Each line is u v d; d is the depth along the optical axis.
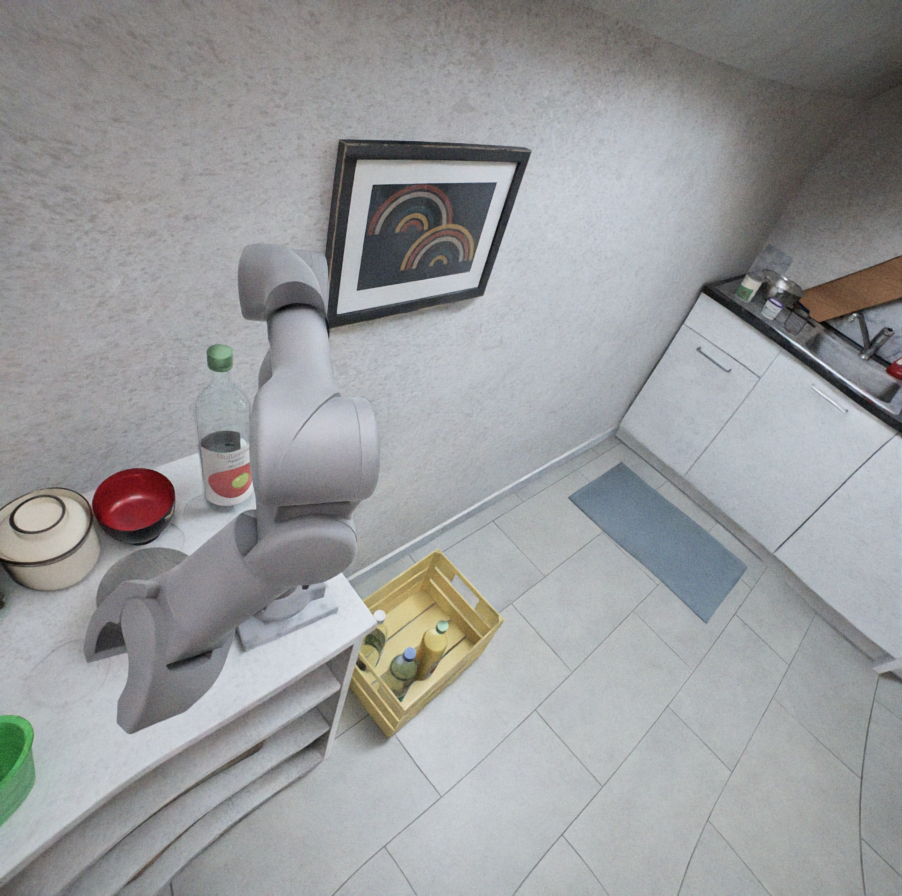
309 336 0.343
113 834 0.710
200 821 1.106
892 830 1.644
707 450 2.337
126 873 0.861
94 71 0.482
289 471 0.284
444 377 1.271
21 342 0.580
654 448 2.532
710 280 2.172
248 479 0.798
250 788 1.178
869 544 1.923
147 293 0.654
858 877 1.524
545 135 0.948
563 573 2.012
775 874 1.444
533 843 1.328
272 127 0.618
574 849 1.340
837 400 1.862
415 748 1.441
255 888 1.128
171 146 0.553
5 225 0.509
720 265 2.134
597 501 2.341
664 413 2.434
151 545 0.754
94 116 0.497
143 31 0.486
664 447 2.491
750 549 2.377
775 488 2.156
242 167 0.629
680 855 1.393
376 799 1.320
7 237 0.515
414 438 1.371
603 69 0.920
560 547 2.100
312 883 1.154
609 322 1.737
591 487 2.396
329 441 0.290
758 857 1.454
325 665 0.958
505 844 1.312
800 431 2.006
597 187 1.173
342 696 0.983
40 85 0.473
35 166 0.495
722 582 2.188
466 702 1.571
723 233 1.913
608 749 1.570
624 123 1.074
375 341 1.016
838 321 2.236
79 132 0.497
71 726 0.568
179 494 0.828
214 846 1.156
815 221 2.182
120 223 0.571
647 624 1.945
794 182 2.101
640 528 2.291
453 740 1.483
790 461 2.074
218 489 0.776
